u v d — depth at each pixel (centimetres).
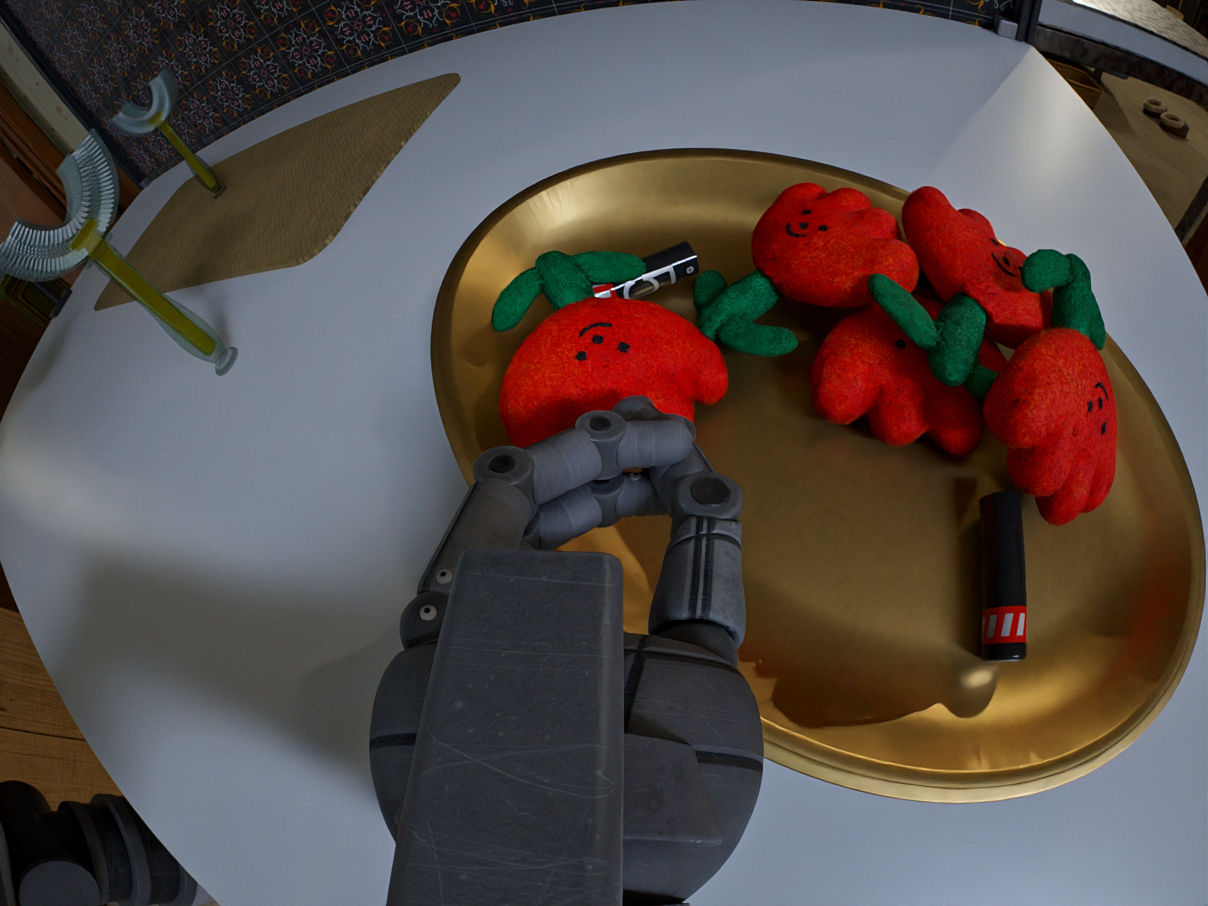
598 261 17.3
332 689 15.0
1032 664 10.2
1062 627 10.4
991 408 10.0
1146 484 10.0
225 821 13.0
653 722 5.3
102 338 37.0
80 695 17.4
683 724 5.3
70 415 32.3
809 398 15.9
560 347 14.6
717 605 7.5
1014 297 11.1
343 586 16.8
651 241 20.5
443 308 18.1
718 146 23.1
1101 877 6.0
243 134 53.5
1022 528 11.0
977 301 11.5
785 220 15.2
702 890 10.1
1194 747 6.4
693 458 10.5
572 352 14.5
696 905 9.9
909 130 21.3
